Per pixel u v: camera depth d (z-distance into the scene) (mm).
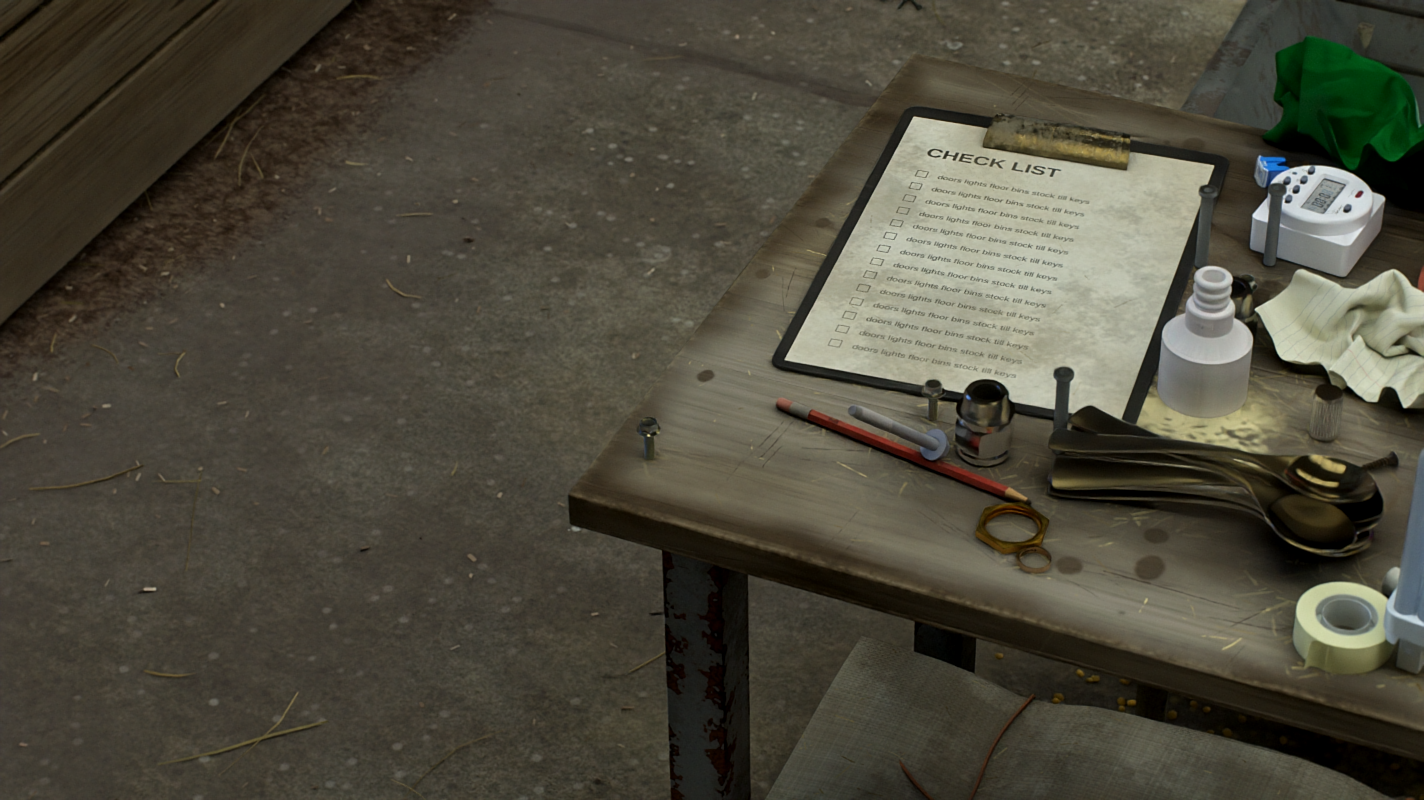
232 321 3277
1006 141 2032
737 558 1721
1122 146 2015
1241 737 2730
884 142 2051
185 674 2813
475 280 3333
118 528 2994
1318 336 1856
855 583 1693
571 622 2872
